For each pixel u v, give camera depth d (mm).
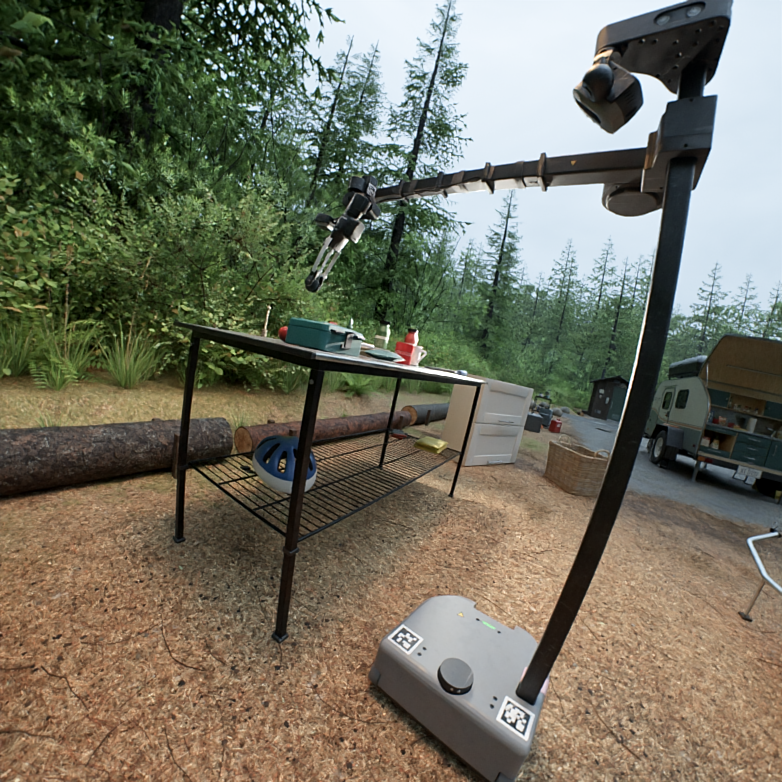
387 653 578
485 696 496
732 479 4690
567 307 28969
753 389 3901
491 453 2791
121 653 527
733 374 3972
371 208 801
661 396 5654
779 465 3288
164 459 1287
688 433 4092
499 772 463
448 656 580
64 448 938
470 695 495
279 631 680
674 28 339
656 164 426
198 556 891
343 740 489
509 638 652
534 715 466
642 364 434
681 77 390
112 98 2623
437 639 623
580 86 421
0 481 776
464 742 463
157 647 568
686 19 329
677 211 403
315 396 622
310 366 621
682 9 332
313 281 820
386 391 4817
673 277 409
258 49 3918
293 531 649
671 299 411
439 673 529
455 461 2691
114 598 644
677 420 4608
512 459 3006
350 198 782
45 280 1364
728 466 3525
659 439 4763
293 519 645
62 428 981
